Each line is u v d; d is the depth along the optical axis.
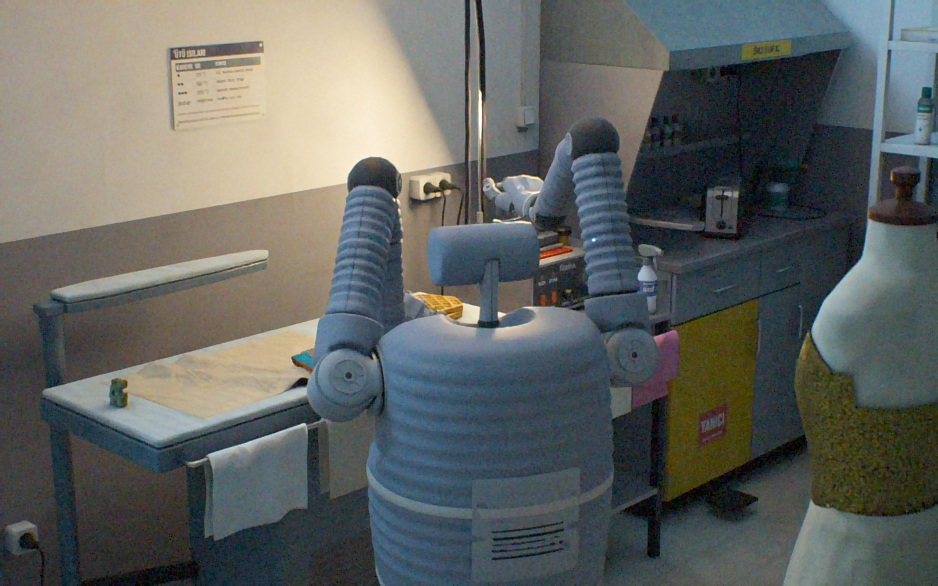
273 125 3.878
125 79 3.514
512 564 2.588
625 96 4.411
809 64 5.157
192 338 3.804
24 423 3.476
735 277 4.664
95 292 3.320
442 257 2.635
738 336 4.743
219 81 3.715
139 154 3.581
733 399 4.791
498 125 4.546
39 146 3.374
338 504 3.444
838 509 2.097
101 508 3.686
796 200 5.427
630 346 2.775
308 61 3.929
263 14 3.788
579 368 2.579
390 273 2.925
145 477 3.771
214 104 3.716
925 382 2.031
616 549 4.469
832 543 2.104
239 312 3.906
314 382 2.602
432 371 2.530
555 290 4.147
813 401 2.071
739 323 4.733
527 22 4.561
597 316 2.798
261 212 3.901
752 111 5.362
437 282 2.678
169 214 3.680
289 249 3.998
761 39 4.633
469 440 2.526
